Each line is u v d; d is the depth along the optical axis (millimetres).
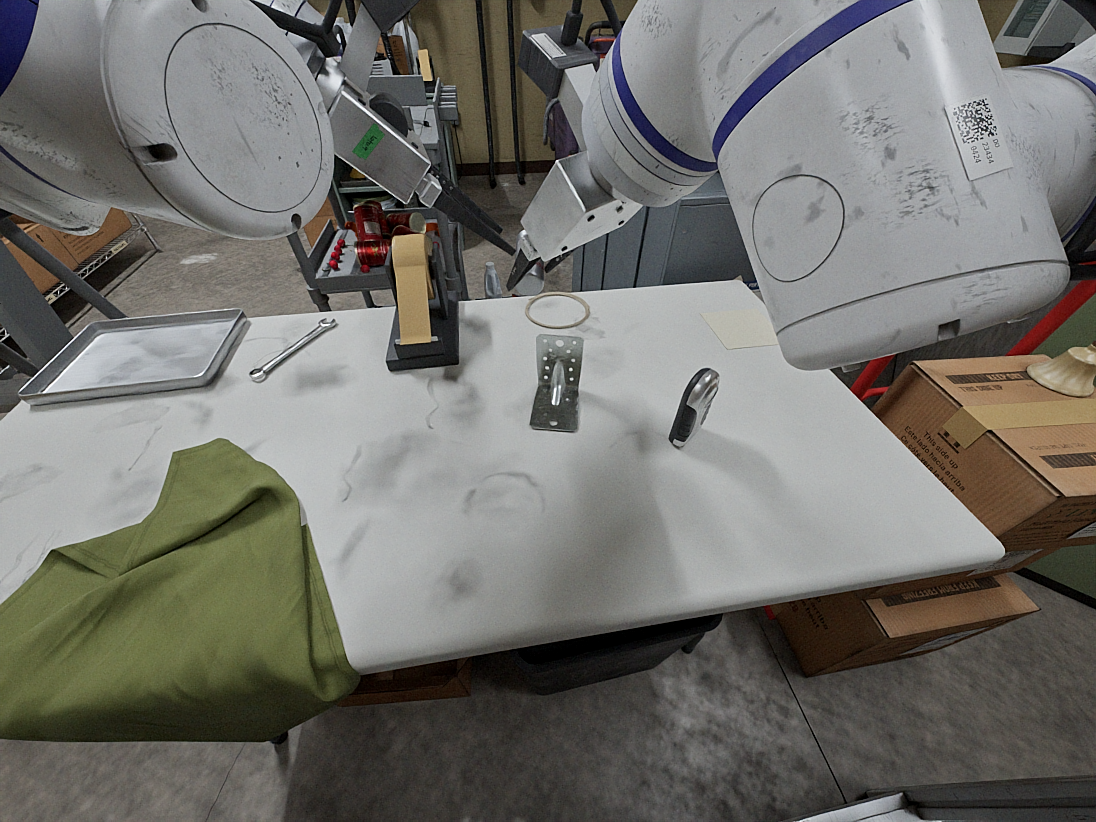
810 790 844
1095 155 164
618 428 554
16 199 225
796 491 484
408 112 897
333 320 720
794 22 156
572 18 282
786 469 507
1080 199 171
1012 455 574
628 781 853
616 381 621
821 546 436
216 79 169
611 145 252
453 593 401
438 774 860
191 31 158
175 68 157
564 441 538
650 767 869
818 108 157
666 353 670
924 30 142
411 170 346
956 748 892
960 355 1178
